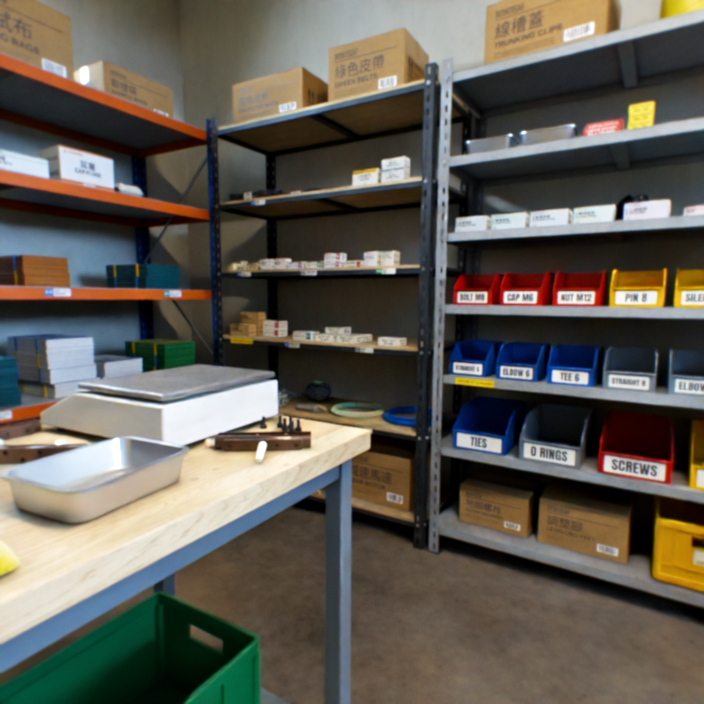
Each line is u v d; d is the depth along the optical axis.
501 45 1.843
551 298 1.971
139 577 0.570
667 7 1.644
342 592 0.955
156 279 2.501
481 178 2.256
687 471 1.804
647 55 1.770
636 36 1.588
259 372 1.005
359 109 2.230
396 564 2.030
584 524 1.884
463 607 1.758
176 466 0.670
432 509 2.105
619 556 1.831
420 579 1.926
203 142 2.705
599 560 1.850
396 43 2.059
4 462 0.756
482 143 1.909
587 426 1.929
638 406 2.081
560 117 2.129
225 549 2.143
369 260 2.189
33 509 0.581
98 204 2.531
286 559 2.063
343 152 2.685
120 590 0.550
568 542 1.921
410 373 2.605
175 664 1.111
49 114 2.432
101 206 2.587
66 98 2.230
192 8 3.140
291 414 2.459
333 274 2.252
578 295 1.760
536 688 1.408
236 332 2.647
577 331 2.172
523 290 1.847
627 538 1.811
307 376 2.957
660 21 1.554
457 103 2.156
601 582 1.925
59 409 0.909
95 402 0.856
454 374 2.024
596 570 1.798
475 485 2.129
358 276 2.670
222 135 2.589
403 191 2.205
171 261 3.257
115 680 1.043
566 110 2.115
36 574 0.464
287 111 2.355
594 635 1.628
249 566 2.011
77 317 2.760
